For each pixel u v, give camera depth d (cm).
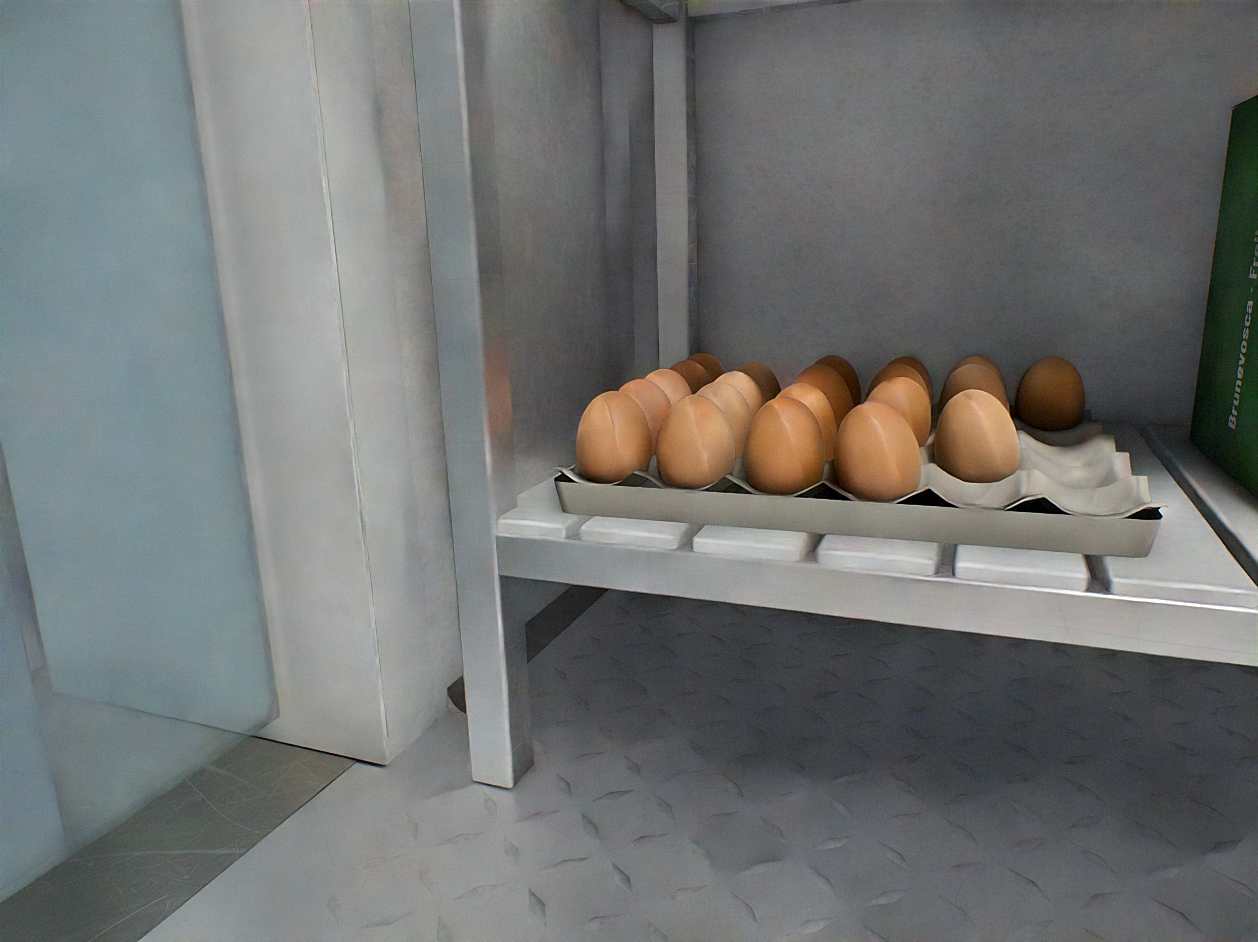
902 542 42.8
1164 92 65.4
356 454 50.5
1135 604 37.5
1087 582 38.3
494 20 61.7
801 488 45.3
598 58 77.9
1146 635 37.6
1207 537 42.2
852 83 73.0
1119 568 38.6
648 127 80.0
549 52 69.4
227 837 48.8
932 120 71.4
